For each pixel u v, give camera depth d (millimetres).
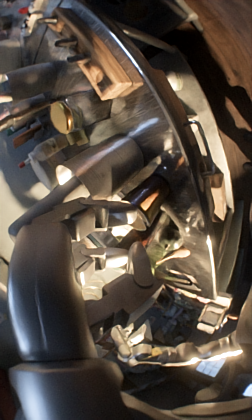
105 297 70
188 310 1090
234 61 384
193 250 386
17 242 59
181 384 1399
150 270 95
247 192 917
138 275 89
